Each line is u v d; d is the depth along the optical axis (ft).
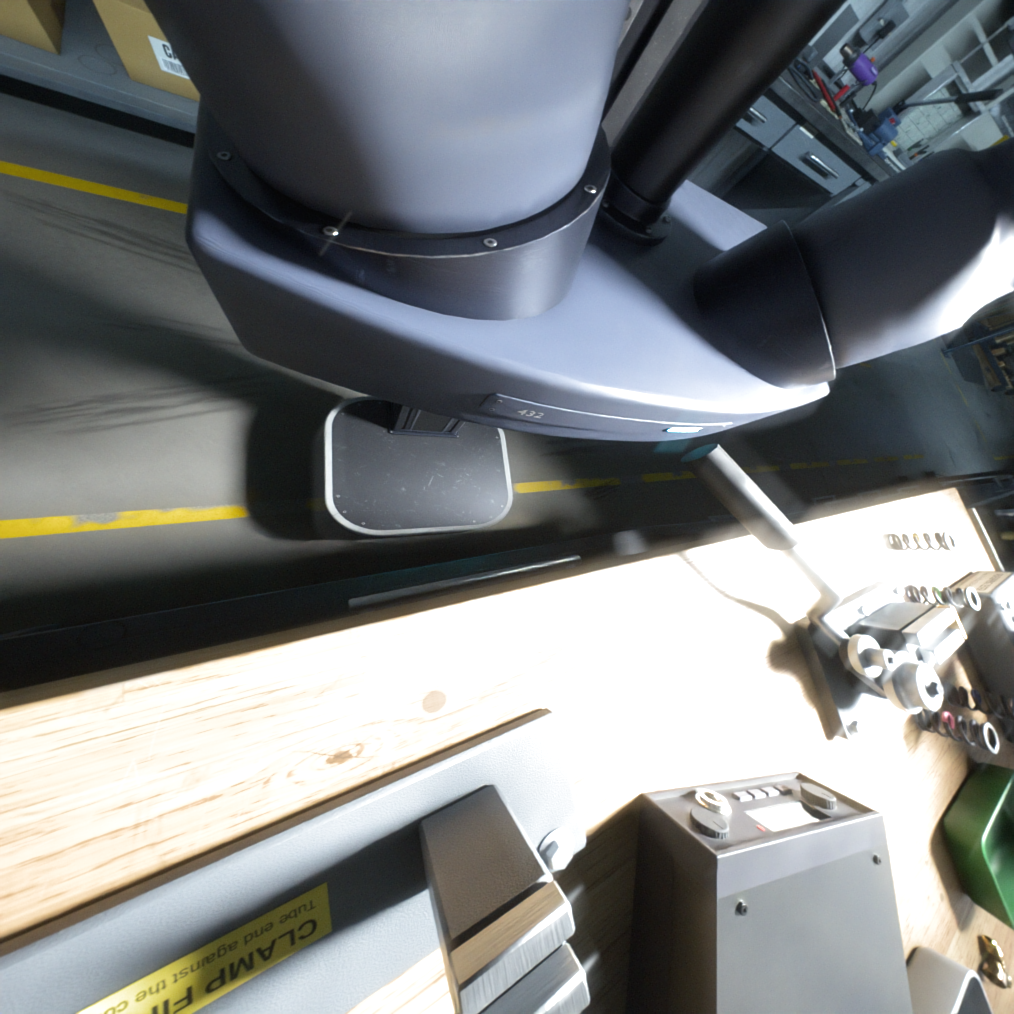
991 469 14.012
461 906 0.385
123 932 0.376
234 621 2.223
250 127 0.319
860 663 0.927
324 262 0.427
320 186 0.352
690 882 0.586
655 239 0.785
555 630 0.733
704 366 0.765
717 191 6.191
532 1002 0.344
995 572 1.801
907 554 1.591
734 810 0.721
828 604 0.930
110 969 0.367
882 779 1.074
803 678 1.040
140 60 2.746
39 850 0.389
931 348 15.104
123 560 2.536
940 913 1.023
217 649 0.557
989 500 2.482
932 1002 0.828
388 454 2.778
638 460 5.187
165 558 2.637
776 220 5.705
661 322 0.738
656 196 0.720
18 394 2.530
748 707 0.912
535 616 0.722
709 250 0.932
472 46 0.256
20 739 0.404
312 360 0.573
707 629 0.923
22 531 2.360
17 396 2.525
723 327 0.800
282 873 0.439
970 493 3.294
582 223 0.452
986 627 1.524
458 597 0.724
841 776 0.996
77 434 2.609
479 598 0.686
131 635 2.012
